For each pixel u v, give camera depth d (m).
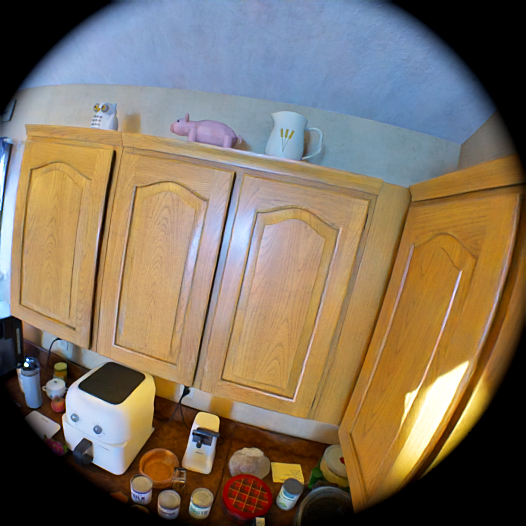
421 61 0.630
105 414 0.744
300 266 0.687
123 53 0.862
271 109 0.968
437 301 0.418
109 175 0.744
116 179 0.757
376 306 0.690
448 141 0.887
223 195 0.696
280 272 0.695
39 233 0.795
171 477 0.795
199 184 0.702
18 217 0.803
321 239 0.672
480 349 0.295
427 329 0.427
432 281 0.448
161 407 1.142
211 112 1.001
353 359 0.713
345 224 0.659
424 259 0.493
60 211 0.774
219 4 0.626
